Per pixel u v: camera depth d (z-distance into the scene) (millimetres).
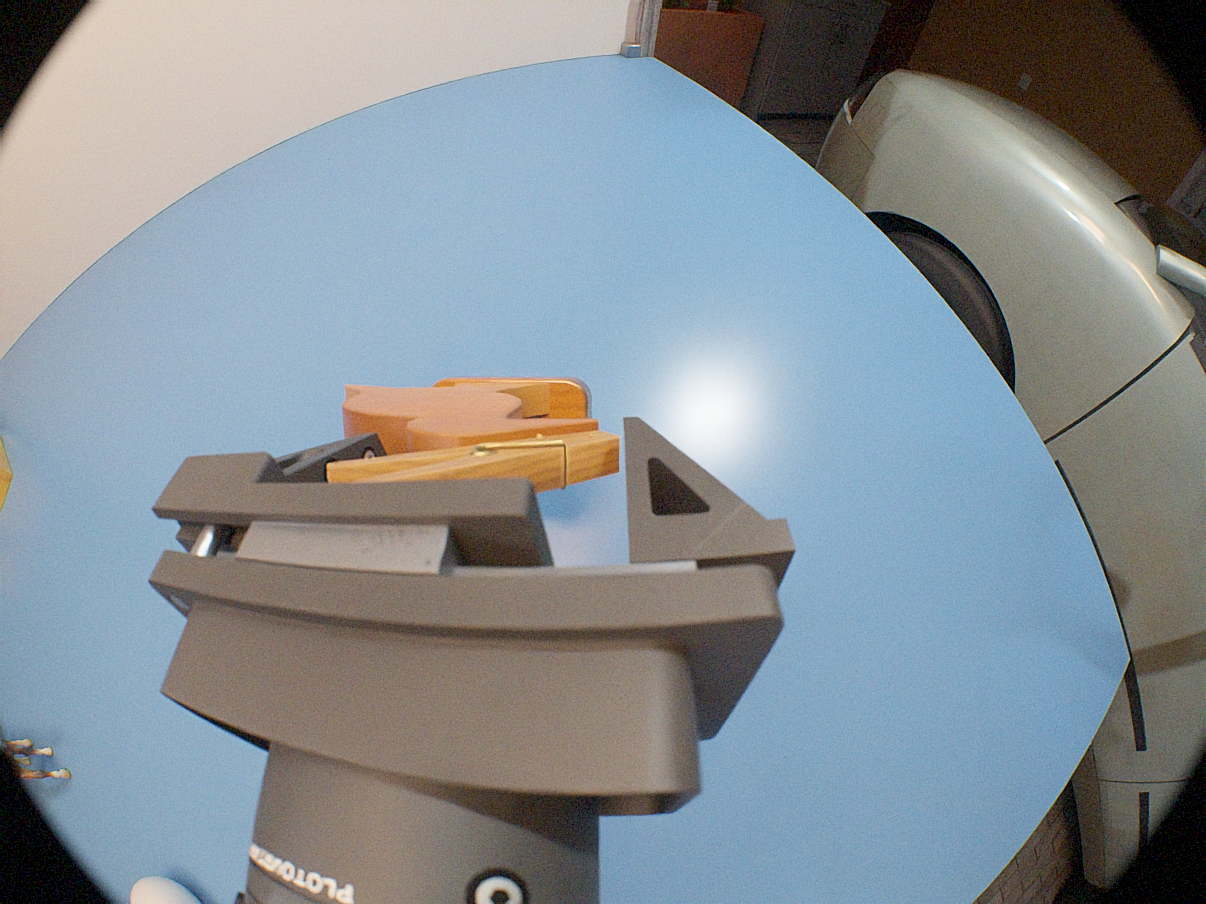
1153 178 892
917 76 671
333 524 65
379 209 447
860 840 223
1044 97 1324
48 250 319
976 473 360
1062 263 484
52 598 220
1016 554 326
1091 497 548
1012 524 339
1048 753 235
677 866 219
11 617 185
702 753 257
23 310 330
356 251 417
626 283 414
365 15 424
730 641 52
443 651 51
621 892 209
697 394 369
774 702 273
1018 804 216
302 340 367
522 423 126
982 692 271
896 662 285
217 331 368
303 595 52
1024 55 1256
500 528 64
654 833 231
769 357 391
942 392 396
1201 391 275
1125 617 468
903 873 203
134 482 292
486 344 375
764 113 1890
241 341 364
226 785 202
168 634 244
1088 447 537
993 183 547
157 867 134
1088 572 319
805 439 359
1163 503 379
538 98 577
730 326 402
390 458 99
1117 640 281
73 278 399
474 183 470
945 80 682
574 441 118
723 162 524
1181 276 268
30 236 267
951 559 322
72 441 296
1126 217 361
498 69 626
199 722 220
